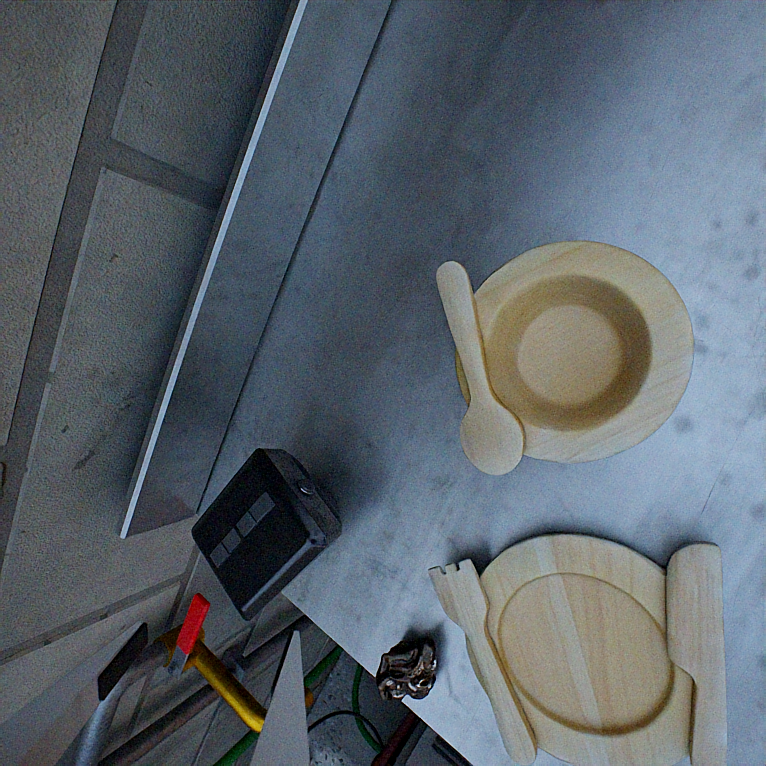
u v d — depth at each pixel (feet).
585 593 0.822
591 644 0.819
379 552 1.040
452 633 0.963
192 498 1.268
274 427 1.174
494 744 0.926
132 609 1.514
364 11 0.937
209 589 1.872
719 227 0.727
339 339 1.074
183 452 1.151
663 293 0.683
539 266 0.764
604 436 0.728
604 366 0.794
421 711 1.002
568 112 0.828
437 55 0.942
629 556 0.767
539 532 0.874
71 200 0.811
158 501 1.162
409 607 1.008
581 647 0.827
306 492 0.910
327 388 1.094
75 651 1.383
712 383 0.738
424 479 0.983
